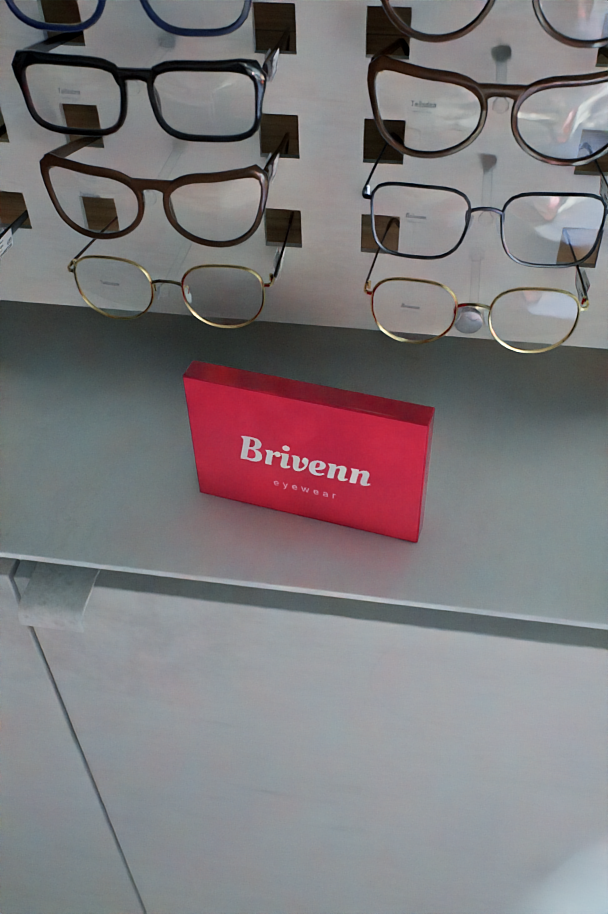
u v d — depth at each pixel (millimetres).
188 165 559
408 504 542
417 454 511
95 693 672
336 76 506
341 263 590
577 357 692
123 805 807
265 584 545
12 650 648
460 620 552
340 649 579
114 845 877
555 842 719
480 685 582
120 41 512
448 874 795
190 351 708
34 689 684
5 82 541
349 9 480
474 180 536
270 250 592
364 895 861
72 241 613
